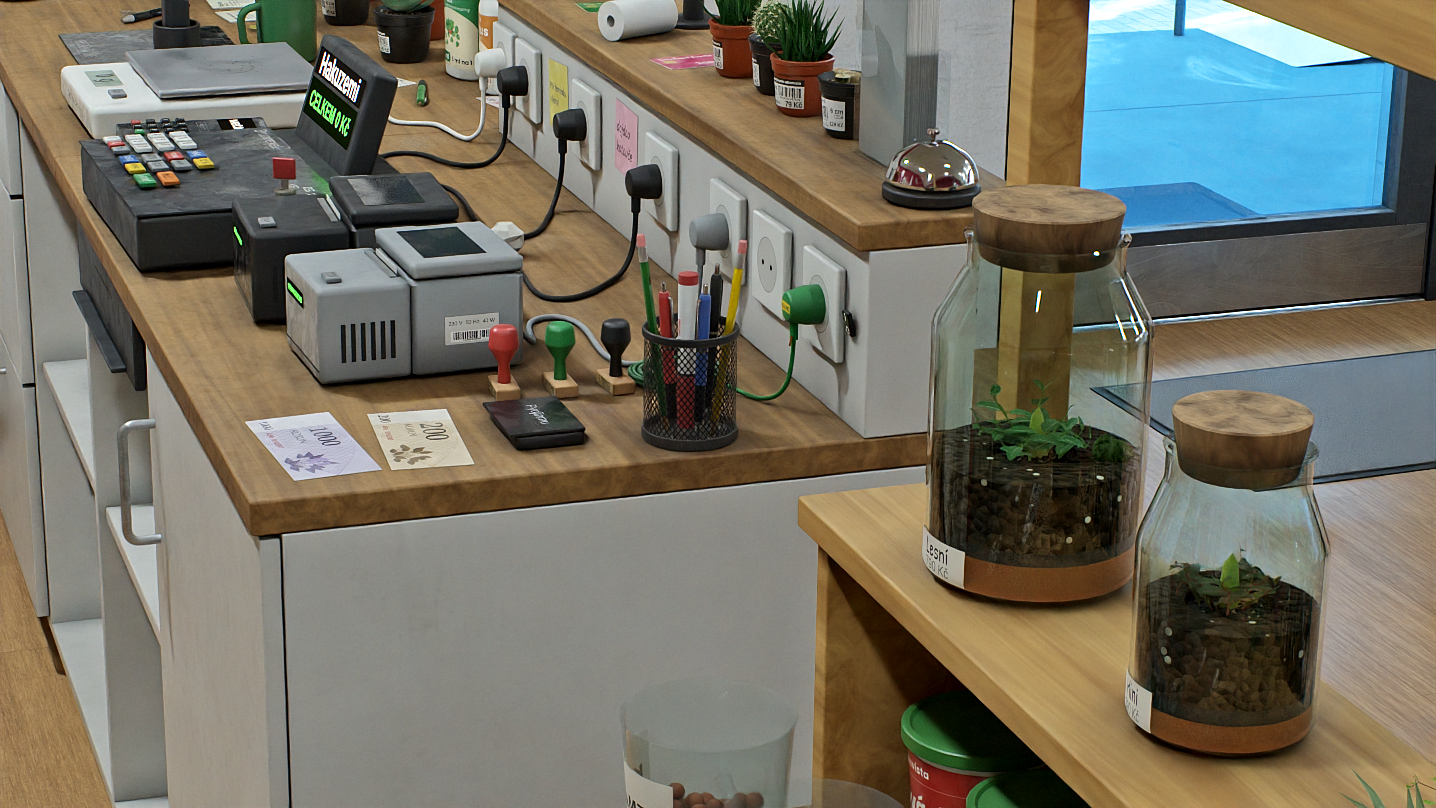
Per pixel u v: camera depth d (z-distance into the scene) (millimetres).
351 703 2443
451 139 3541
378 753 2466
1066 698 1532
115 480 3567
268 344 2758
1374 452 5288
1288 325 6046
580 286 2955
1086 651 1591
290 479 2412
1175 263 5999
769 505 2516
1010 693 1538
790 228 2649
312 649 2417
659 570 2500
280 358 2718
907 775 1870
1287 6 1425
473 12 3814
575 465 2454
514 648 2477
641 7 3160
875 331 2499
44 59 3941
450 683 2468
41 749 4064
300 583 2396
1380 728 1502
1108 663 1576
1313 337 5970
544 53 3358
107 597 3609
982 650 1590
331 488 2394
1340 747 1480
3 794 3931
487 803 2514
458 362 2670
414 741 2473
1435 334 6001
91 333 3502
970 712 1808
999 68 5693
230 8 4291
